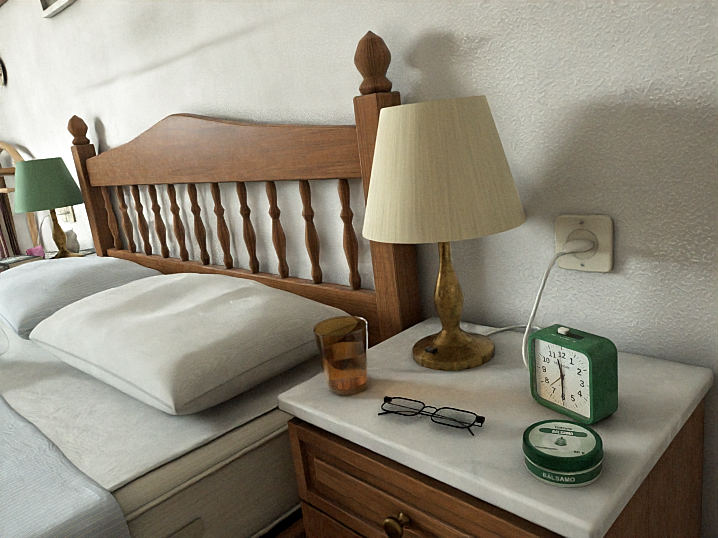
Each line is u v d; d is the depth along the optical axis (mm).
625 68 715
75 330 1052
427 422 670
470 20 846
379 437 653
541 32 777
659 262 746
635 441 586
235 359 878
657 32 680
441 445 620
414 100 956
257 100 1259
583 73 752
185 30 1387
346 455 708
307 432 759
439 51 898
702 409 732
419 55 926
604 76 734
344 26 1023
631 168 740
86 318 1065
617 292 796
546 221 844
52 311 1301
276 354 934
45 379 1144
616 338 815
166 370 823
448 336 832
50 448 862
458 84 889
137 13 1527
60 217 2399
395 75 971
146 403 889
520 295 909
